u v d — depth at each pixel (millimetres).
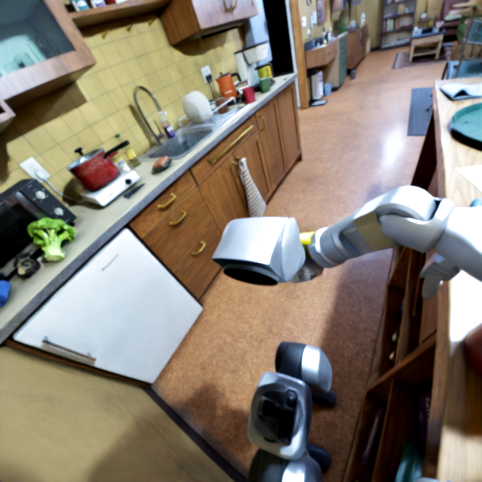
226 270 206
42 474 336
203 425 999
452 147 482
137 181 1060
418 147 1971
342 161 2196
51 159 1029
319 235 324
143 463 549
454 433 188
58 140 1034
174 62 1456
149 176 1053
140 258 949
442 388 222
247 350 1189
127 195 925
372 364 883
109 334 895
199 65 1637
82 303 777
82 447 463
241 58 1578
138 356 1052
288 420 311
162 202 1018
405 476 389
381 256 1323
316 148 2562
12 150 897
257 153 1639
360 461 686
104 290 840
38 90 786
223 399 1054
